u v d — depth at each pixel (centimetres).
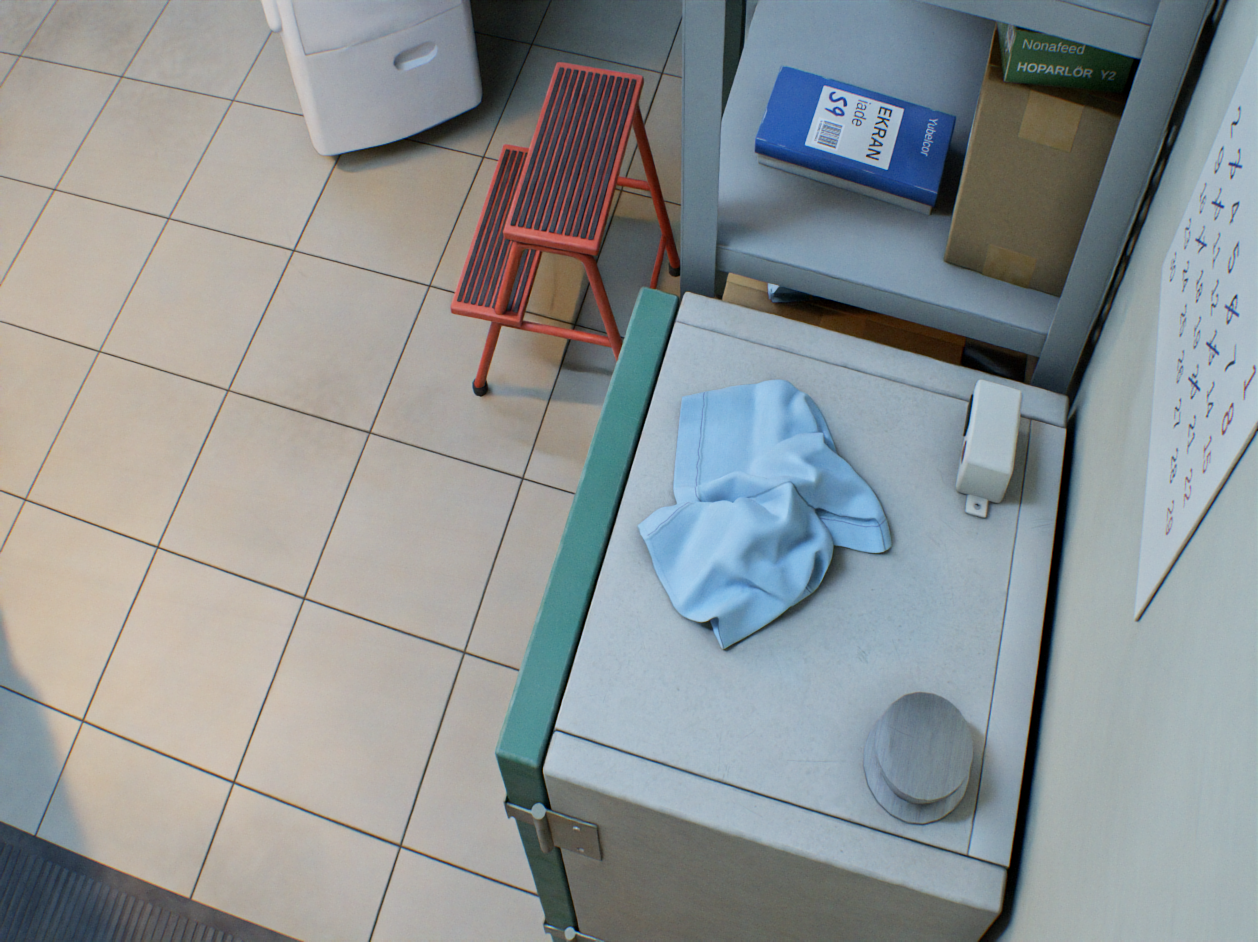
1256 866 50.2
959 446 118.0
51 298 274.5
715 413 119.5
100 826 219.9
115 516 249.0
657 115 295.4
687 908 123.5
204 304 272.7
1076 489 113.8
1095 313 114.2
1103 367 112.0
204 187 288.1
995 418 113.5
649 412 120.2
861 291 122.7
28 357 267.3
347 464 253.9
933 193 122.6
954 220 118.1
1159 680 72.2
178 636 237.1
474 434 256.7
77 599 240.6
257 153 292.5
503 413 258.9
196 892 214.7
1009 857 100.5
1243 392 65.7
